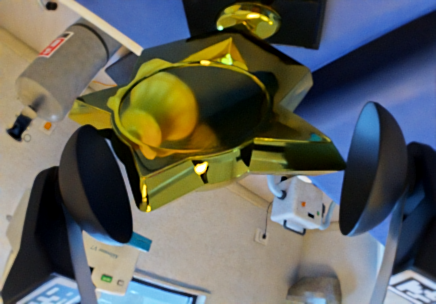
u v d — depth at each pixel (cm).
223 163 6.0
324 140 6.2
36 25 102.3
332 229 221.3
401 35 19.3
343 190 7.8
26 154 108.2
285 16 14.3
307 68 9.1
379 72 20.4
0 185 94.1
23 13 94.6
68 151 5.4
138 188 5.5
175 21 19.7
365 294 158.0
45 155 115.6
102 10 19.9
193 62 9.4
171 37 21.4
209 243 169.9
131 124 6.8
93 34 63.0
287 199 150.5
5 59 106.5
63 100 56.7
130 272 71.4
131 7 19.1
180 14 19.0
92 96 7.9
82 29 60.9
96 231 5.4
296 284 189.7
